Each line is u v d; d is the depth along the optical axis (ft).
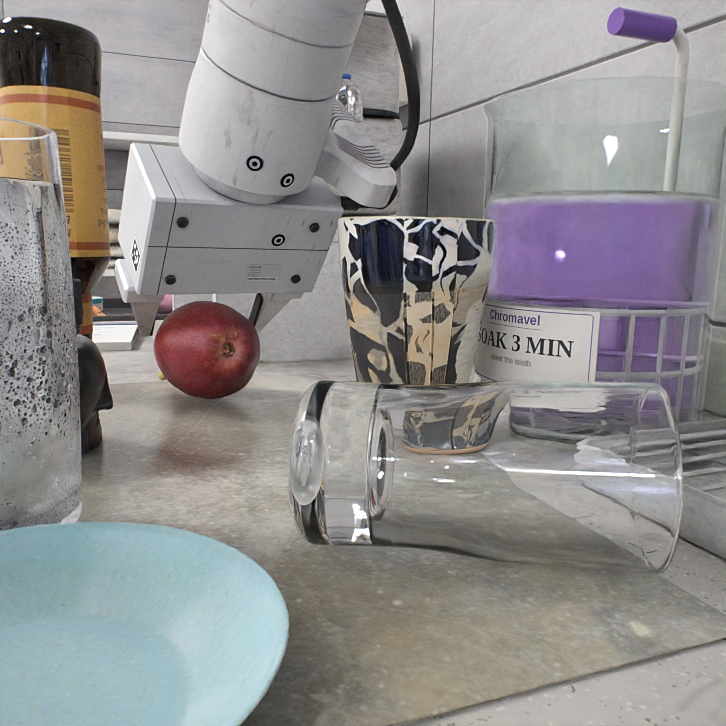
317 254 1.350
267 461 1.073
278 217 1.238
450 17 2.527
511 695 0.534
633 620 0.635
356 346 1.161
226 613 0.564
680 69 1.290
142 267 1.196
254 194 1.176
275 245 1.285
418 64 2.787
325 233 1.317
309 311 1.985
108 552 0.643
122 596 0.614
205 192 1.165
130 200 1.224
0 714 0.474
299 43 0.981
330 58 1.023
